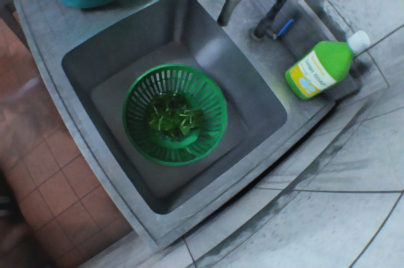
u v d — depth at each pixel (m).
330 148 0.427
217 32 0.636
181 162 0.672
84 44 0.551
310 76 0.513
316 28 0.509
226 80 0.761
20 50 1.281
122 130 0.768
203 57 0.793
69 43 0.533
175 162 0.672
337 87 0.560
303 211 0.296
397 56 0.385
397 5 0.315
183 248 0.473
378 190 0.206
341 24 0.473
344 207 0.232
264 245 0.284
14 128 1.195
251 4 0.638
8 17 0.643
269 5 0.584
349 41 0.381
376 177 0.229
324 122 0.637
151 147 0.774
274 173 0.555
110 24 0.558
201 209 0.513
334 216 0.232
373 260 0.133
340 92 0.560
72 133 0.491
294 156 0.564
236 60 0.647
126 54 0.738
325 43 0.443
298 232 0.258
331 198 0.271
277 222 0.321
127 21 0.590
